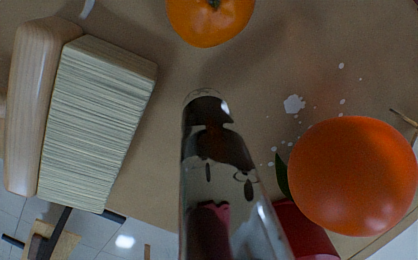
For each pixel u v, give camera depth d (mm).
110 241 1498
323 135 157
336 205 138
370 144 135
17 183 163
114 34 166
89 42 145
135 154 222
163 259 1665
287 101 211
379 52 197
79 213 1335
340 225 142
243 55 186
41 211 1299
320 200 145
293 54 190
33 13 150
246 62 189
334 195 138
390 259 435
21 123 140
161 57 179
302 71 199
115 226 1424
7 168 155
